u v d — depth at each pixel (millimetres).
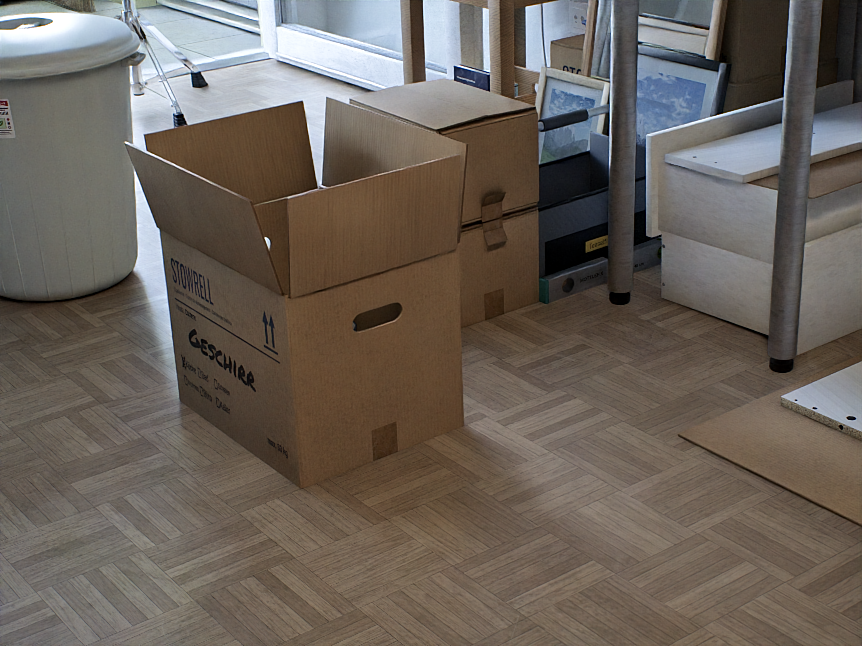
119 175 2922
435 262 2246
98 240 2920
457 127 2614
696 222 2727
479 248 2727
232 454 2331
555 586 1955
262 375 2222
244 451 2339
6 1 6018
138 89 4290
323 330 2153
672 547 2033
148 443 2376
